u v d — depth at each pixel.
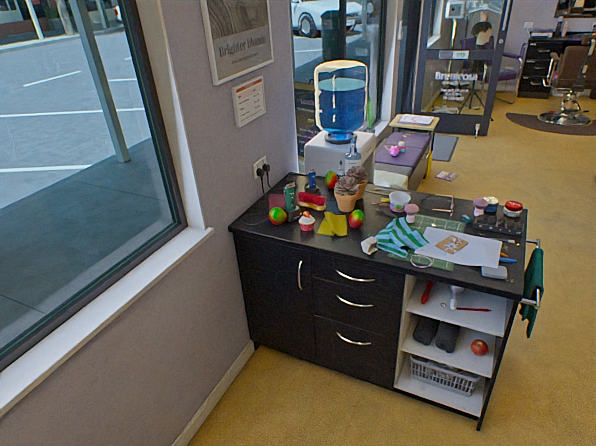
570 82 4.865
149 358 1.564
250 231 1.812
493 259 1.530
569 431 1.853
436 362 2.009
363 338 1.871
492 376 1.680
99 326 1.286
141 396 1.564
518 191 3.735
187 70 1.450
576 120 5.109
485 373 1.722
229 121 1.728
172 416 1.770
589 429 1.856
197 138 1.567
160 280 1.534
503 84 6.456
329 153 2.247
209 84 1.569
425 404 2.001
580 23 5.683
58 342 1.231
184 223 1.734
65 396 1.252
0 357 1.156
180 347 1.726
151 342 1.556
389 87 3.969
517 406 1.968
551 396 2.003
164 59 1.375
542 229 3.206
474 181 3.944
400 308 1.686
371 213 1.887
